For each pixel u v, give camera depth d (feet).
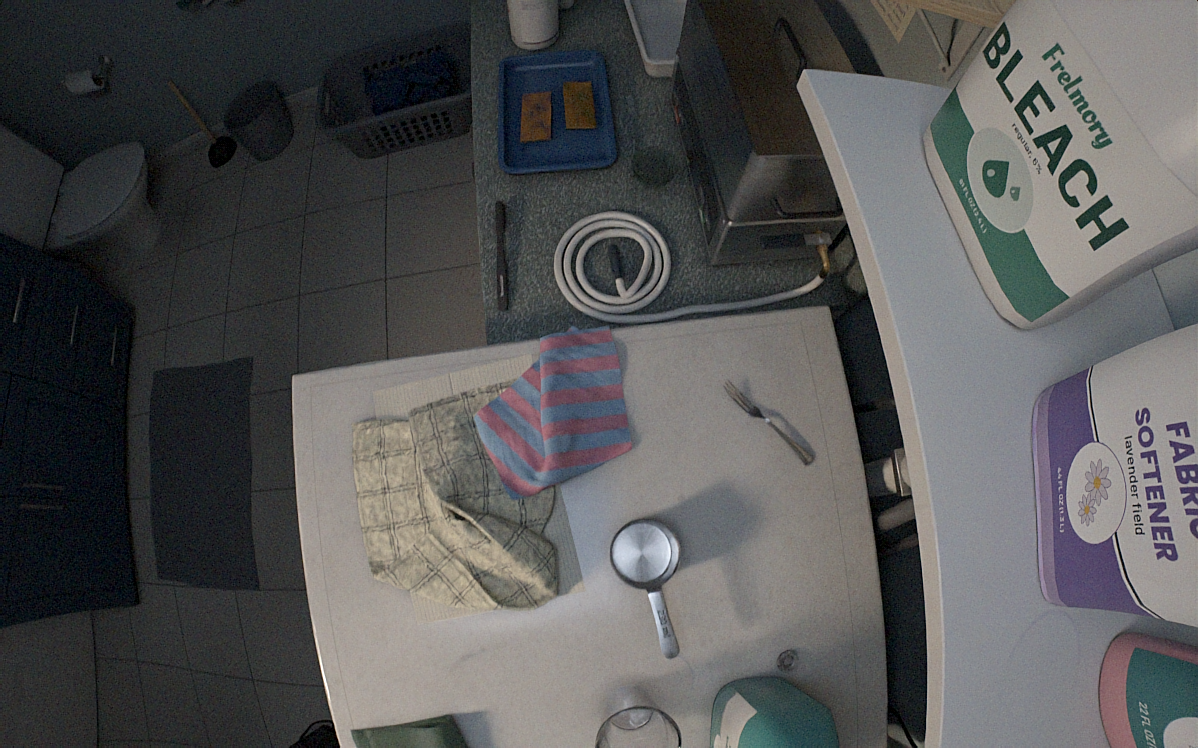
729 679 2.245
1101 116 0.505
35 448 3.700
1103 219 0.566
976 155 0.822
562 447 2.305
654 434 2.472
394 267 6.071
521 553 2.178
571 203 2.997
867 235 0.967
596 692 2.227
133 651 4.934
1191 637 0.791
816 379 2.539
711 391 2.517
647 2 3.363
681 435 2.473
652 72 3.151
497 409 2.401
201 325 5.895
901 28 1.898
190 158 6.471
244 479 5.485
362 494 2.373
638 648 2.273
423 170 6.350
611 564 2.190
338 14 5.189
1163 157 0.456
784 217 2.271
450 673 2.228
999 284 0.880
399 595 2.297
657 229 2.972
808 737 1.590
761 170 2.074
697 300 2.889
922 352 0.917
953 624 0.812
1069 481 0.747
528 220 2.970
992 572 0.832
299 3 4.765
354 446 2.409
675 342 2.563
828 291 2.919
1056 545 0.769
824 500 2.420
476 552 2.228
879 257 0.954
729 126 2.206
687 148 2.915
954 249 0.966
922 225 0.974
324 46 5.640
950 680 0.789
